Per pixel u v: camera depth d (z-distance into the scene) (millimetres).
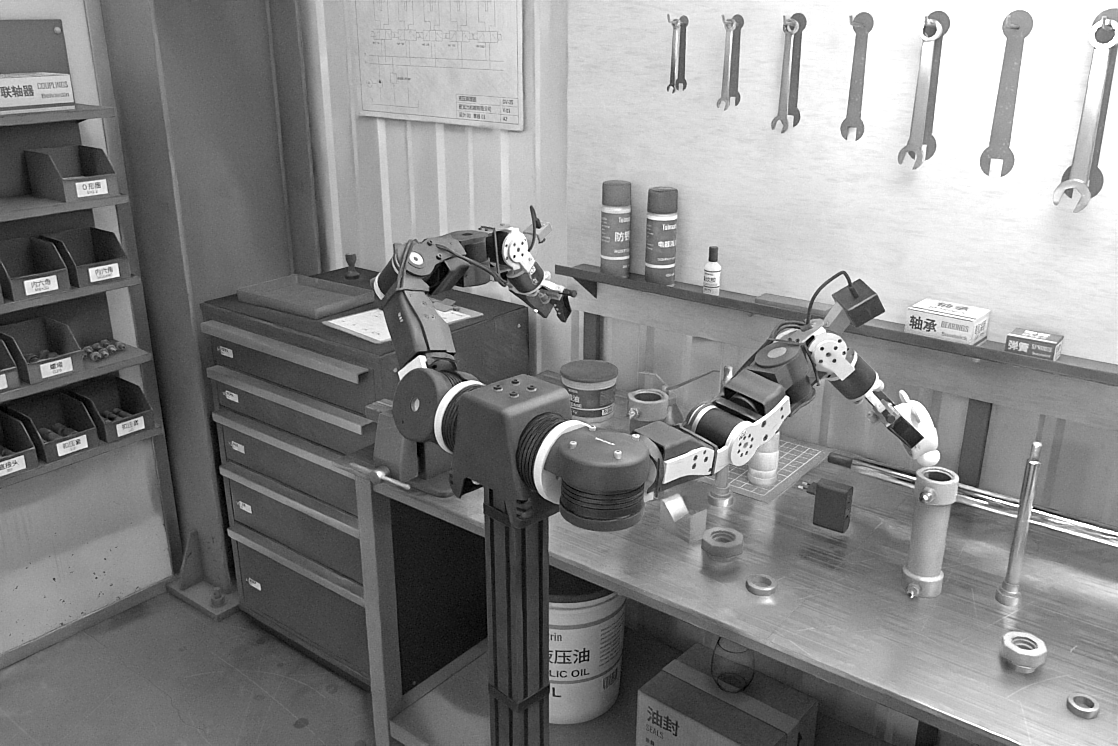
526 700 1361
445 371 1377
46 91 2294
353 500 2351
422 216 2719
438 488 1868
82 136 2547
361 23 2636
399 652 2197
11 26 2348
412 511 2331
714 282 2063
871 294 1338
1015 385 1802
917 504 1523
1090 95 1569
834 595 1556
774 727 1940
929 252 1833
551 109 2346
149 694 2585
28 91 2261
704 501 1853
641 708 2053
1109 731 1264
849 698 2276
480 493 1881
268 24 2810
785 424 2183
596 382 2159
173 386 2841
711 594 1558
